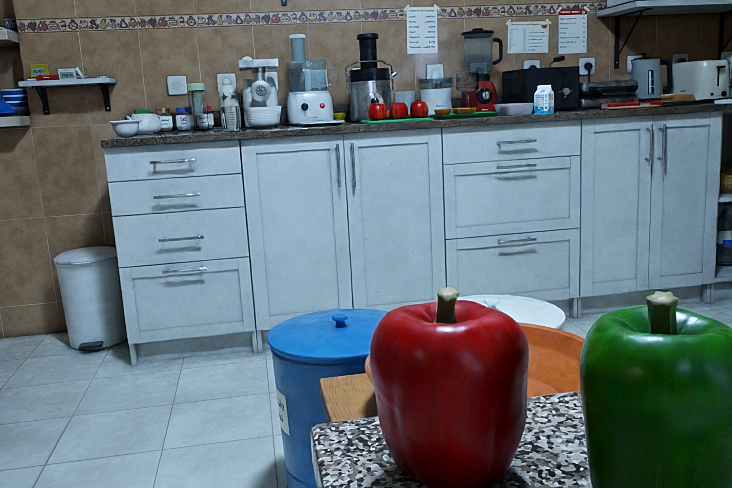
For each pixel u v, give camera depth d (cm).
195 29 311.5
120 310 305.4
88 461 203.8
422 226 286.5
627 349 28.7
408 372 32.8
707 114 298.6
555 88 303.4
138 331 273.3
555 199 294.5
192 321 277.1
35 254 317.6
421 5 326.9
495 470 34.4
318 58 323.3
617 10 323.3
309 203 276.4
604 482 30.3
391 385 34.0
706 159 303.4
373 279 287.1
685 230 308.2
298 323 172.1
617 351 28.9
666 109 291.7
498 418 33.5
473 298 186.0
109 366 279.2
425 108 277.3
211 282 275.5
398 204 282.9
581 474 36.1
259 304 279.8
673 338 28.3
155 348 281.3
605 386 29.1
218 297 277.2
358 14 322.6
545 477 36.0
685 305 318.1
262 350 285.7
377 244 284.6
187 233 269.5
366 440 40.9
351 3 321.2
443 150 281.1
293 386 156.4
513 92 315.9
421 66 332.3
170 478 192.1
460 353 32.3
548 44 341.2
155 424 225.5
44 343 311.5
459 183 285.8
